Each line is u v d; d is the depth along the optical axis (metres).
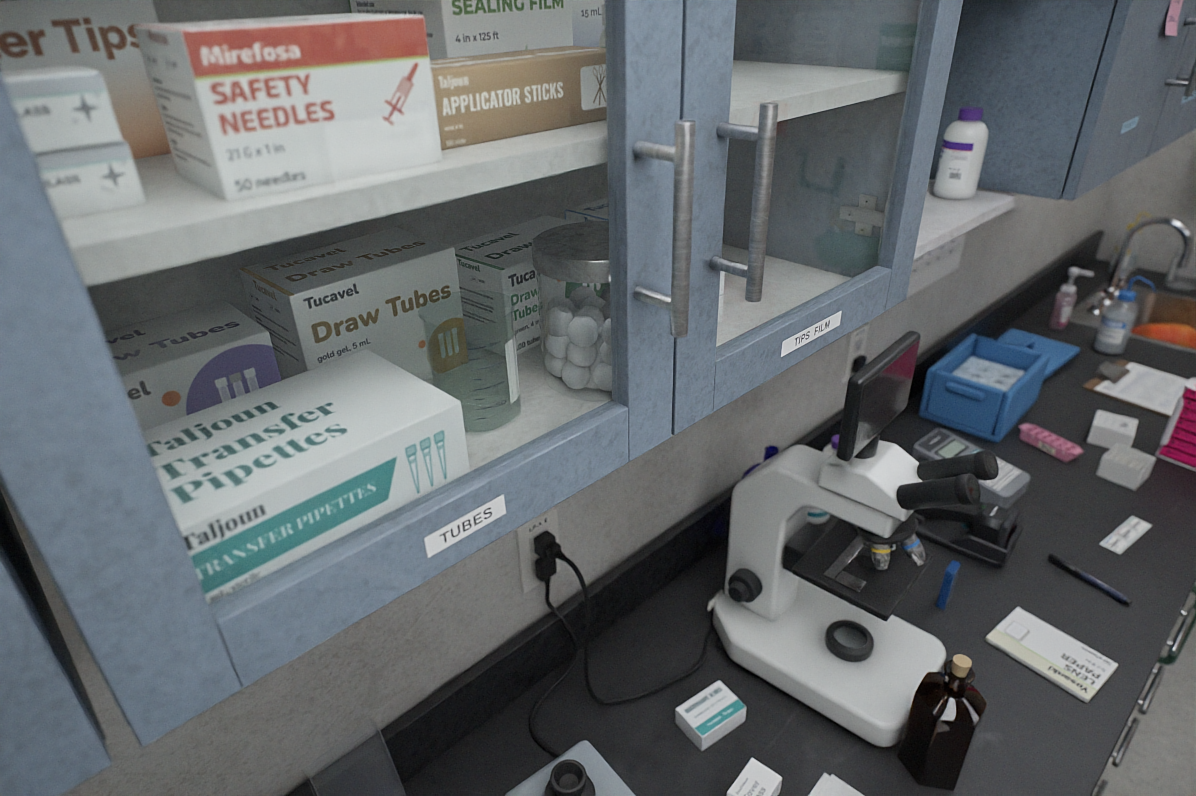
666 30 0.448
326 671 0.855
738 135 0.501
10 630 0.309
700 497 1.317
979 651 1.145
